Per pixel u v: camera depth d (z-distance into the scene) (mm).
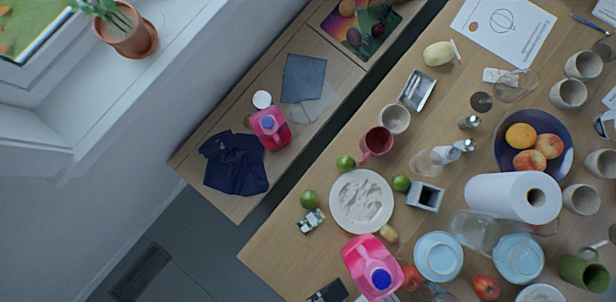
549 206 775
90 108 823
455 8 1078
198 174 1302
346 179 991
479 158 1020
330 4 1394
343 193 995
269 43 1390
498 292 921
